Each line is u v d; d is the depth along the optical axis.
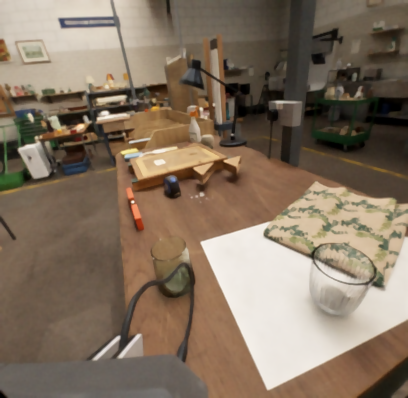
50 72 5.506
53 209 2.694
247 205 0.630
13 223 2.475
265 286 0.379
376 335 0.291
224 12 6.481
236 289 0.380
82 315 1.333
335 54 5.866
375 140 3.836
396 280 0.361
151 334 0.324
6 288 1.591
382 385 0.338
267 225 0.535
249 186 0.740
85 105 6.099
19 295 1.521
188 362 0.286
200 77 1.007
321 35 5.943
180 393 0.079
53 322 1.308
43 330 1.267
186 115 2.001
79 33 5.410
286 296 0.357
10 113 5.508
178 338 0.315
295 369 0.266
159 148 1.337
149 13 5.792
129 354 0.129
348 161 3.099
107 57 5.837
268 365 0.273
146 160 0.968
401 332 0.290
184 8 6.050
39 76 5.451
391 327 0.297
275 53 7.644
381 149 3.400
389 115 4.608
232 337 0.309
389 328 0.296
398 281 0.359
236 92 1.138
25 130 5.433
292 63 0.770
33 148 3.460
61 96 5.799
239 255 0.453
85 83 5.887
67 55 5.496
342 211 0.536
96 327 1.254
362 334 0.293
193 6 6.113
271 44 7.452
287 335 0.303
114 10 3.597
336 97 3.401
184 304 0.364
